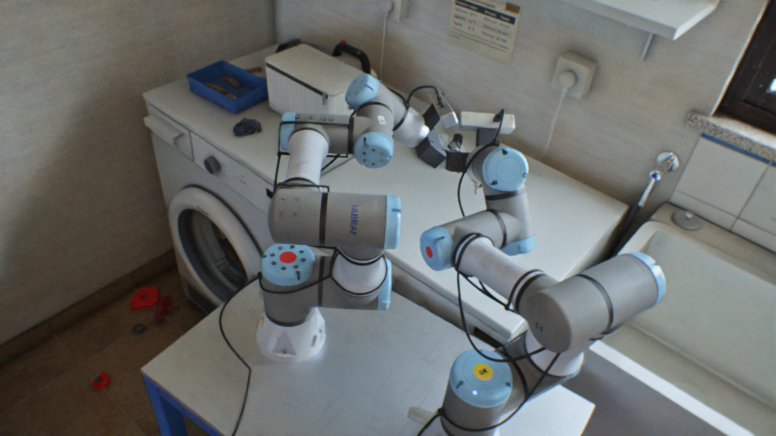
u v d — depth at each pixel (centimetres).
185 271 211.1
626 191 155.6
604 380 113.5
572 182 153.5
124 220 207.1
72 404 187.8
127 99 185.7
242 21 205.3
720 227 143.6
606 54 142.5
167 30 185.0
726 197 139.0
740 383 144.1
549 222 140.5
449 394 87.9
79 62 168.6
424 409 98.8
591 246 135.5
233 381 105.4
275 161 149.7
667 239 140.5
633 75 140.6
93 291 211.4
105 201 197.4
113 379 195.6
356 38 193.7
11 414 183.6
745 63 127.7
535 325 70.7
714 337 143.4
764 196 133.4
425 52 177.9
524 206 89.9
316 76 153.4
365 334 115.7
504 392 84.3
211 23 196.1
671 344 152.0
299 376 107.3
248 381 104.9
